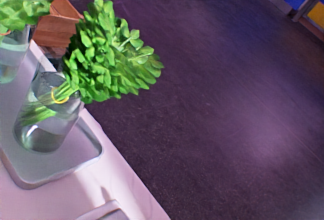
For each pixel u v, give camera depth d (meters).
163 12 3.243
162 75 2.603
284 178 2.371
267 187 2.250
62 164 0.595
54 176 0.555
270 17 4.176
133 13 3.026
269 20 4.103
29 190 0.546
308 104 3.158
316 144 2.787
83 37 0.449
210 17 3.553
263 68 3.276
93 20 0.491
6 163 0.545
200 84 2.715
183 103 2.482
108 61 0.444
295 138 2.729
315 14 4.255
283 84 3.223
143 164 1.985
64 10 1.351
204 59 2.978
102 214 0.457
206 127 2.407
